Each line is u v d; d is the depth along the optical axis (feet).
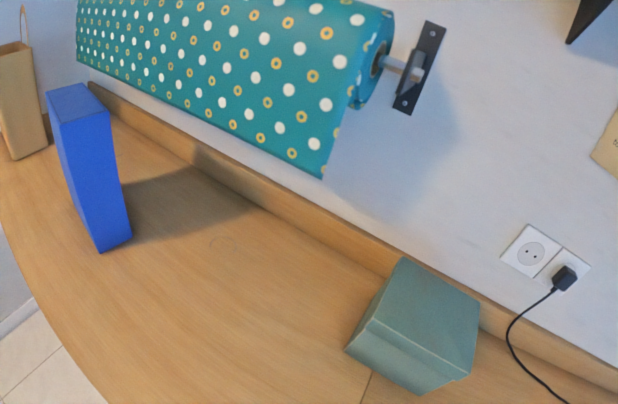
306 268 1.626
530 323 1.333
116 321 1.035
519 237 1.194
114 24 1.166
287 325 1.301
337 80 0.803
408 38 1.081
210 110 1.099
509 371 1.268
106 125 0.978
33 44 1.702
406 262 1.307
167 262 1.387
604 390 1.103
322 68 0.807
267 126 1.001
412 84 1.056
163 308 1.177
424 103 1.191
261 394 0.996
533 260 1.194
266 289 1.440
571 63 0.754
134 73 1.247
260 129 1.022
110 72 1.362
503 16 0.828
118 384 0.824
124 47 1.201
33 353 2.395
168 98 1.195
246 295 1.377
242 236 1.693
